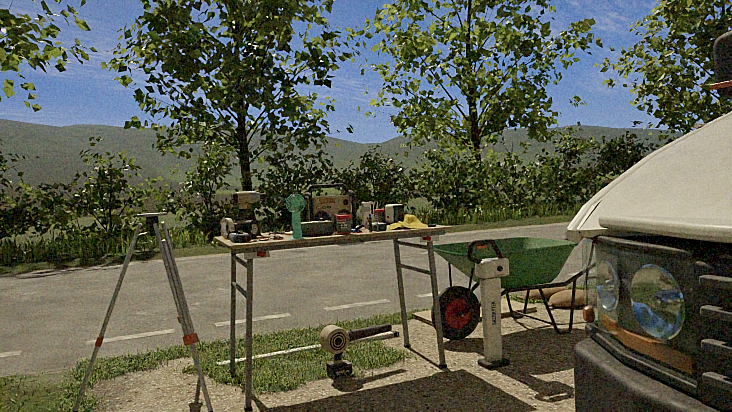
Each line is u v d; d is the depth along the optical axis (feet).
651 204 3.760
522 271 11.043
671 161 4.332
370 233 8.887
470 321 11.427
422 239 9.349
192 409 8.397
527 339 11.208
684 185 3.720
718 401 2.826
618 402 3.397
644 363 3.386
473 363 9.886
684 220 3.055
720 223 2.774
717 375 2.769
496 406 7.945
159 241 8.223
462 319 11.412
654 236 3.701
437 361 10.077
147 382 9.735
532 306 13.615
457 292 11.283
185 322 8.021
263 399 8.661
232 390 9.127
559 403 7.940
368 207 10.481
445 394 8.494
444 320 11.197
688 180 3.771
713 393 2.852
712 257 3.013
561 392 8.344
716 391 2.834
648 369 3.343
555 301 13.793
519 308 13.471
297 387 9.116
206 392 7.824
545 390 8.455
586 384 3.847
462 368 9.648
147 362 10.926
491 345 9.648
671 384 3.220
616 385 3.411
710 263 2.839
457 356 10.331
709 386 2.874
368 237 8.939
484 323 9.654
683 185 3.729
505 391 8.495
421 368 9.755
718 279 2.700
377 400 8.389
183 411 8.336
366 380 9.285
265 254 8.244
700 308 2.799
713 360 2.841
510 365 9.680
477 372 9.407
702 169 3.840
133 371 10.398
